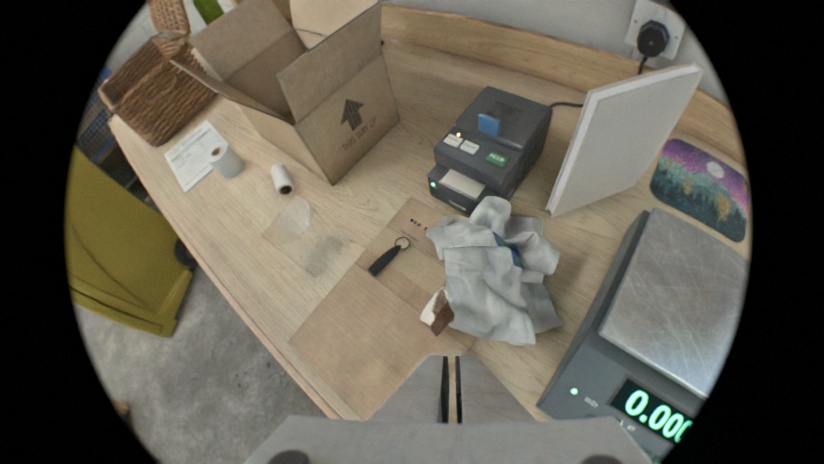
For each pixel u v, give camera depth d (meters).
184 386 1.325
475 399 0.092
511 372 0.358
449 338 0.387
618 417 0.275
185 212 0.603
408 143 0.575
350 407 0.371
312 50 0.350
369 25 0.401
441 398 0.101
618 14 0.438
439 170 0.450
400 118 0.613
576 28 0.506
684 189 0.423
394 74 0.692
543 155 0.504
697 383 0.241
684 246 0.308
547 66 0.565
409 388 0.102
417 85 0.656
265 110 0.393
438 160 0.438
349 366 0.392
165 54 0.876
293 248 0.506
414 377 0.111
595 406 0.287
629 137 0.324
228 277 0.502
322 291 0.457
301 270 0.482
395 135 0.592
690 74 0.259
